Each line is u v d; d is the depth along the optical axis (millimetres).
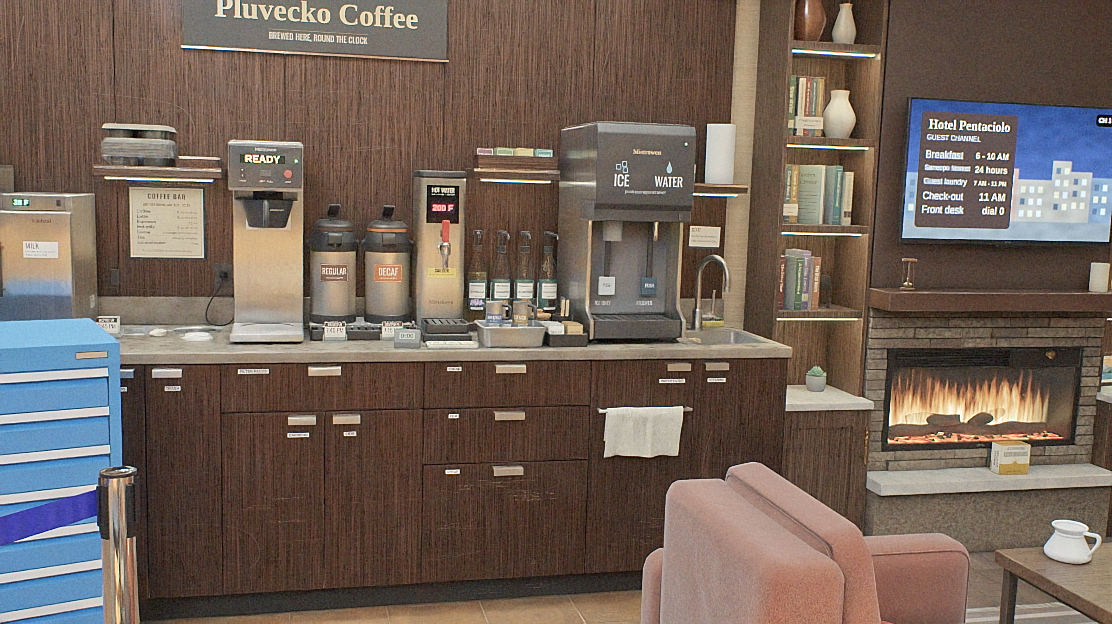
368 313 3787
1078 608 2783
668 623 2348
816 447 4184
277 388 3368
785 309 4217
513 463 3581
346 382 3416
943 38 4156
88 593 2720
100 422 2685
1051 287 4417
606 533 3692
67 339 2702
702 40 4202
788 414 4128
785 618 1856
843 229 4170
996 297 4179
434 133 4009
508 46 4030
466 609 3610
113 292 3821
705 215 4301
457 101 4013
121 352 3240
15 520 1782
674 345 3714
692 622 2204
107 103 3734
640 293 3884
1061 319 4423
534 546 3637
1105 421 4488
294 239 3707
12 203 3306
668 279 3879
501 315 3628
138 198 3789
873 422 4291
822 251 4449
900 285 4254
